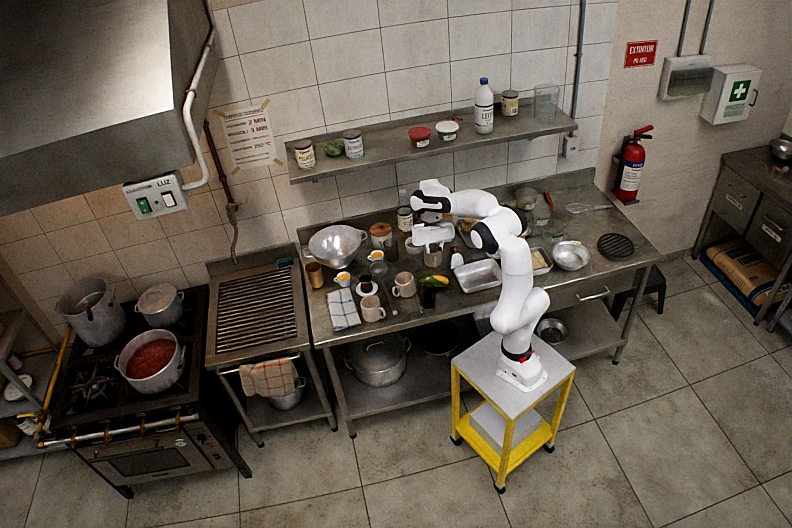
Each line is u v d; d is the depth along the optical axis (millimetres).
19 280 2304
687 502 2129
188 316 2606
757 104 2651
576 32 2146
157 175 1206
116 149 1126
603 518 2146
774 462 2194
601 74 2315
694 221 3196
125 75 1120
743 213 2773
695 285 3195
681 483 2206
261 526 2298
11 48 1130
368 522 2278
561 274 2204
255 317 2310
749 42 2359
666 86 2372
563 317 2834
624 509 2161
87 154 1114
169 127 1128
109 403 2197
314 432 2695
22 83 1106
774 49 2419
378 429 2674
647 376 2712
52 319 2511
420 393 2556
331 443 2633
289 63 1979
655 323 2997
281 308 2339
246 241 2494
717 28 2268
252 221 2427
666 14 2170
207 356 2154
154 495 2451
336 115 2176
